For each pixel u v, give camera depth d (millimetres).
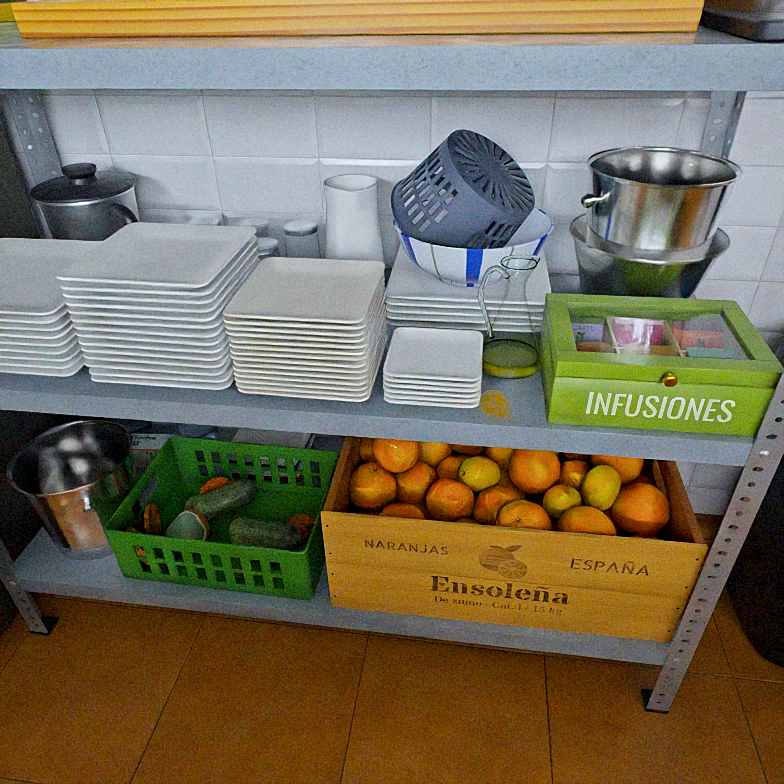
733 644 1184
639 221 859
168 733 1068
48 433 1179
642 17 604
